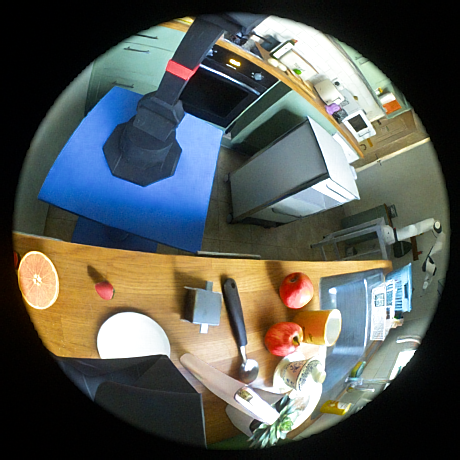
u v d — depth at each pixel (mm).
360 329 709
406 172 2046
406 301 845
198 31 137
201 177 530
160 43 612
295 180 1020
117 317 212
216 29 132
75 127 886
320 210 1320
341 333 784
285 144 1086
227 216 1522
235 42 708
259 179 1260
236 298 318
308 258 2043
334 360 672
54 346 141
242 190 1398
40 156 502
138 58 679
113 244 1001
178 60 192
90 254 218
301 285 349
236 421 221
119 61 650
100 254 227
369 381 423
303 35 859
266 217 1405
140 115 327
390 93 1062
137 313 230
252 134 1503
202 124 584
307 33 826
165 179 465
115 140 393
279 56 950
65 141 793
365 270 763
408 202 2043
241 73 889
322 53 1011
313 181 916
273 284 395
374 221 1774
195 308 260
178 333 262
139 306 242
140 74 801
